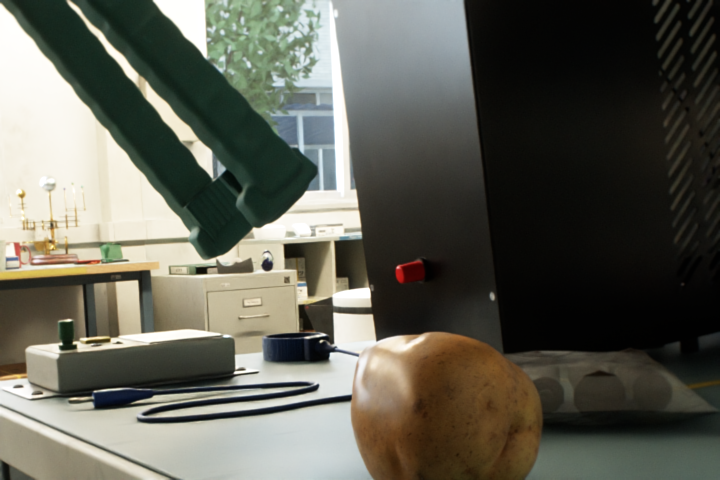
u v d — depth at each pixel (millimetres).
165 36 671
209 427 661
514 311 774
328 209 5339
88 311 4718
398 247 895
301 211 5271
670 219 809
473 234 782
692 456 516
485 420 403
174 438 632
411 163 847
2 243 3908
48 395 821
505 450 416
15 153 4613
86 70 764
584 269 789
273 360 974
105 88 768
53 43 755
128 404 769
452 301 829
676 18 792
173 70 669
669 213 808
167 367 858
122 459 595
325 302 3345
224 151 676
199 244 788
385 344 440
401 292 905
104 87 768
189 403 743
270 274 4560
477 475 413
